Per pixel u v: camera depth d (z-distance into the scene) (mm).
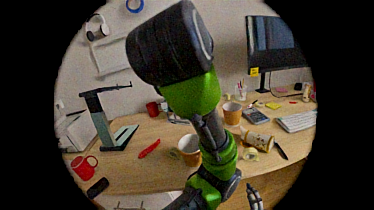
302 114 541
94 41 714
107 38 656
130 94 944
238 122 601
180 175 431
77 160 447
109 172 488
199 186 256
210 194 241
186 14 79
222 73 907
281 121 544
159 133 687
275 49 600
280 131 515
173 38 86
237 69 898
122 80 886
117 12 646
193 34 83
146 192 398
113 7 611
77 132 672
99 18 646
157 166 485
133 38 101
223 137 208
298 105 655
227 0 671
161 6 675
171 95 136
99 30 685
